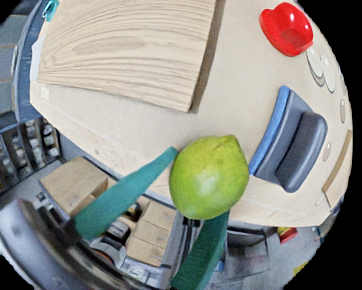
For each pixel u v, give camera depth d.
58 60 0.090
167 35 0.056
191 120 0.093
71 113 0.139
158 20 0.052
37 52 0.125
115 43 0.067
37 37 0.370
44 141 1.537
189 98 0.068
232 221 1.190
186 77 0.064
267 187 0.086
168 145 0.107
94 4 0.051
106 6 0.052
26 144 1.194
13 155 0.903
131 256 0.632
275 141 0.059
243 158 0.052
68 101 0.133
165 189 0.130
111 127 0.121
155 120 0.103
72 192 0.969
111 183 1.441
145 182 0.052
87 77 0.085
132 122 0.111
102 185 1.321
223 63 0.068
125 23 0.058
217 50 0.065
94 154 0.150
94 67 0.080
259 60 0.055
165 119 0.099
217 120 0.086
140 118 0.107
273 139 0.062
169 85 0.069
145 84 0.073
